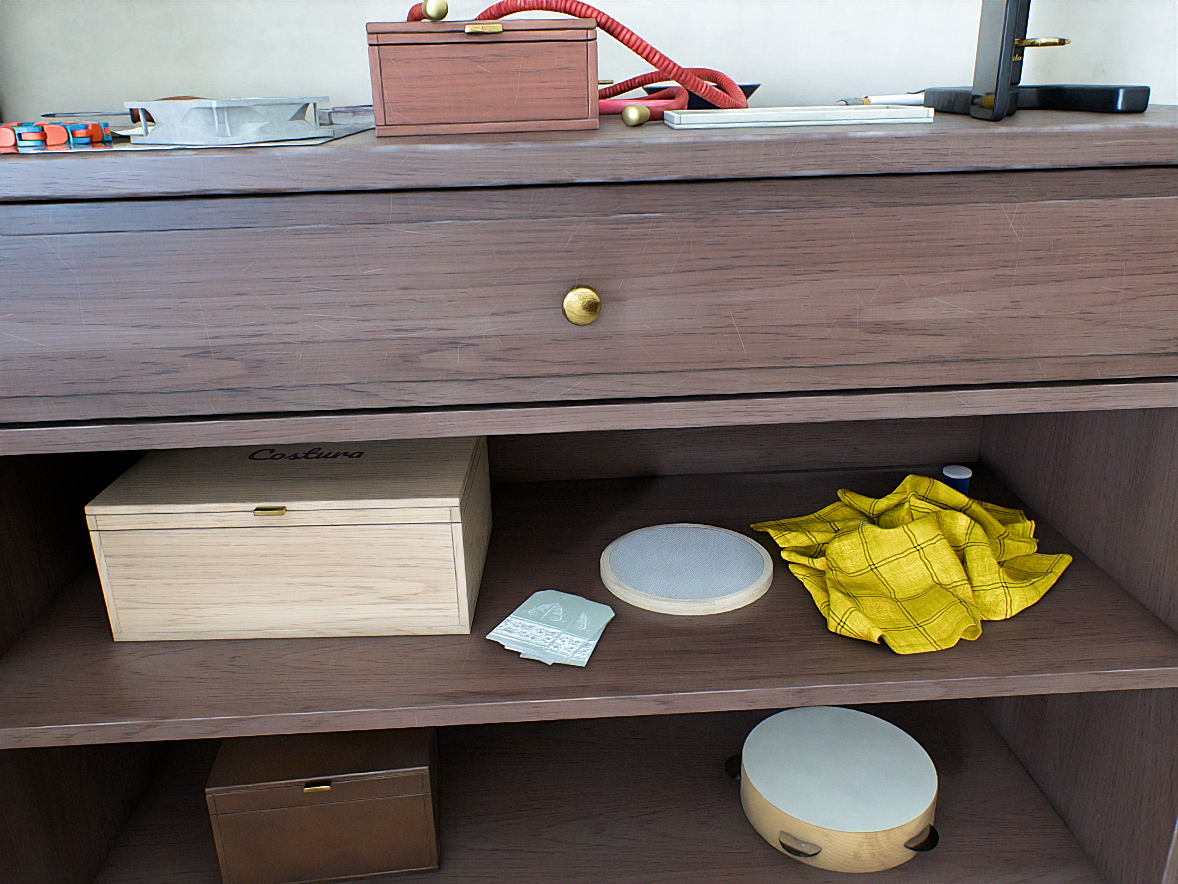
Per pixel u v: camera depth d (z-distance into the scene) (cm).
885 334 62.6
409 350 61.4
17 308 59.2
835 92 99.7
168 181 55.4
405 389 62.6
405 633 80.5
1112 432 85.8
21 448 62.7
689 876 91.5
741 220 59.6
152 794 104.1
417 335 61.1
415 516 76.7
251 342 60.7
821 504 102.9
